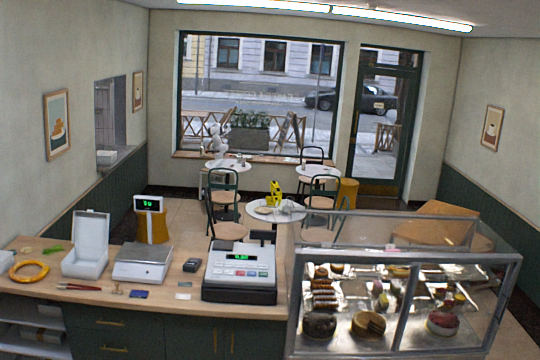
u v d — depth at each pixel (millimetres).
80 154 3725
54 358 2292
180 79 6141
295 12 5098
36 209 2923
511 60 4490
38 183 2939
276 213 3996
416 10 3504
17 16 2398
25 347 2322
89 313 2148
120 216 5026
